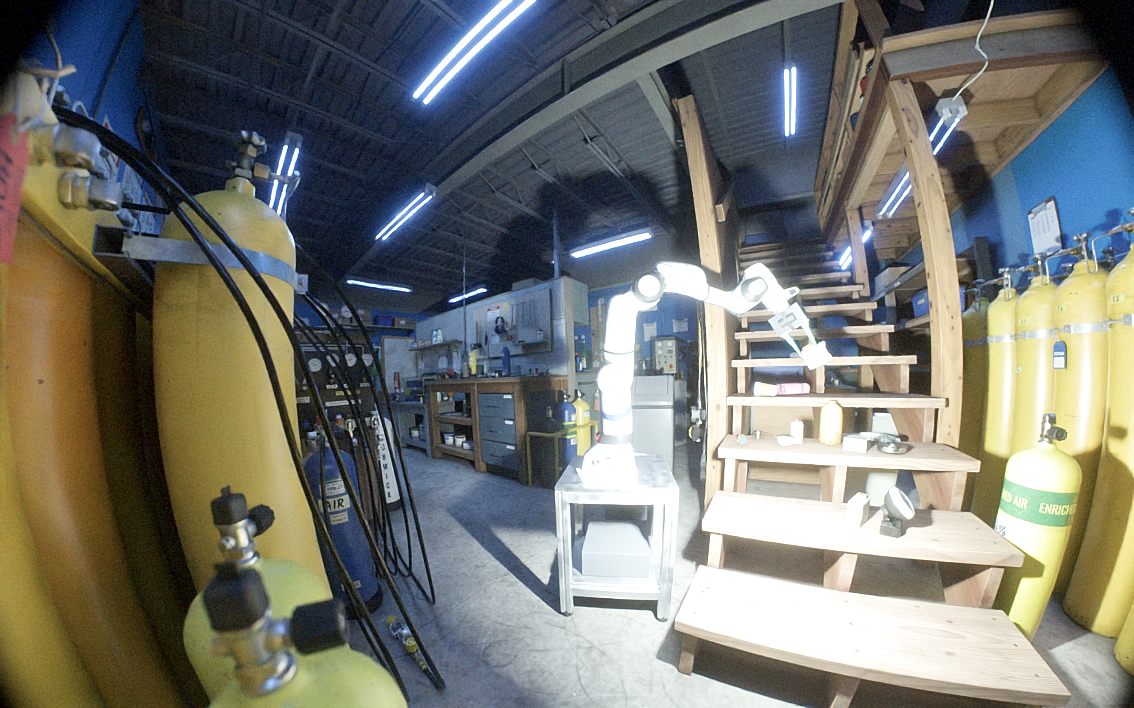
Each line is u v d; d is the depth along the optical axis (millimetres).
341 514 879
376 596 957
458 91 1823
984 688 259
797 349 986
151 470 464
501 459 2569
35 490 137
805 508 862
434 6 1000
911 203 1666
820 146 3174
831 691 483
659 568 1017
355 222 3618
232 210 315
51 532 146
